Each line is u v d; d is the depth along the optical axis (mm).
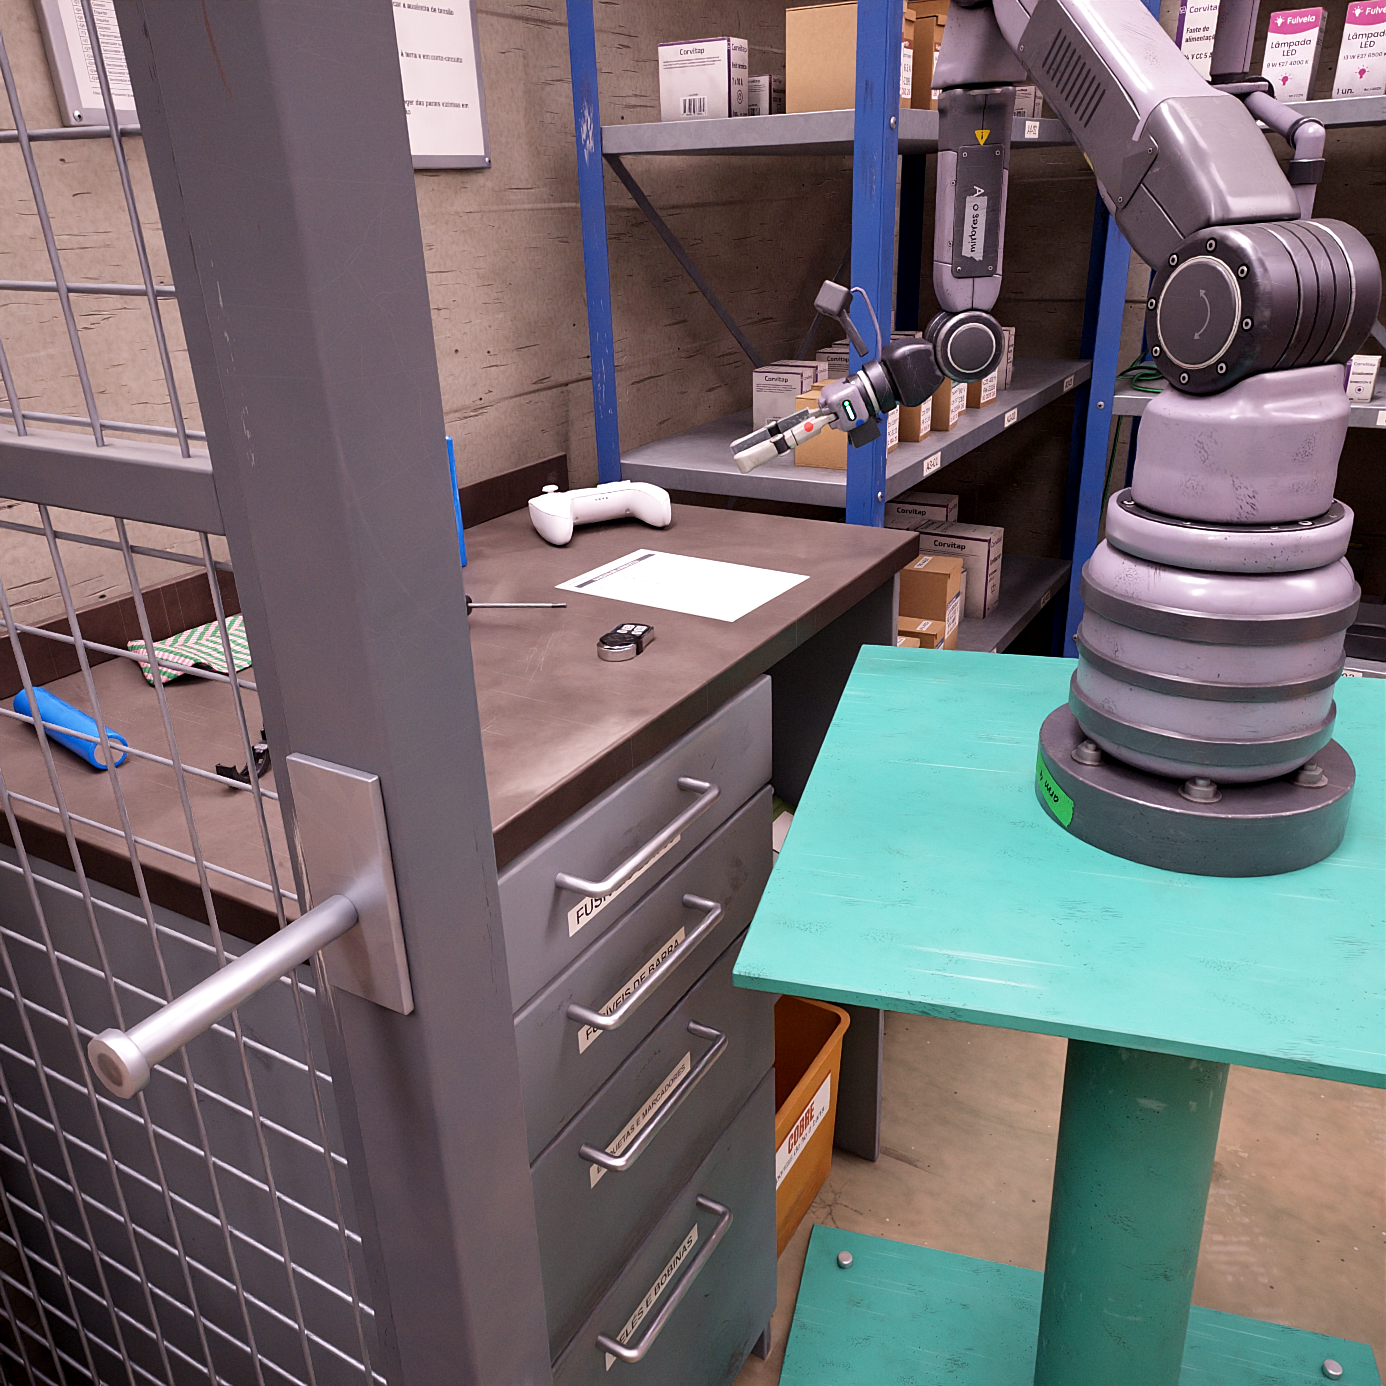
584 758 812
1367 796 849
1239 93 1073
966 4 863
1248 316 668
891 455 1535
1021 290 2346
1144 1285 957
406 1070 462
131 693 948
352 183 347
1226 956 683
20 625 543
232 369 370
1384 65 1605
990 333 961
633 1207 981
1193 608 720
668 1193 1036
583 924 833
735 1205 1177
